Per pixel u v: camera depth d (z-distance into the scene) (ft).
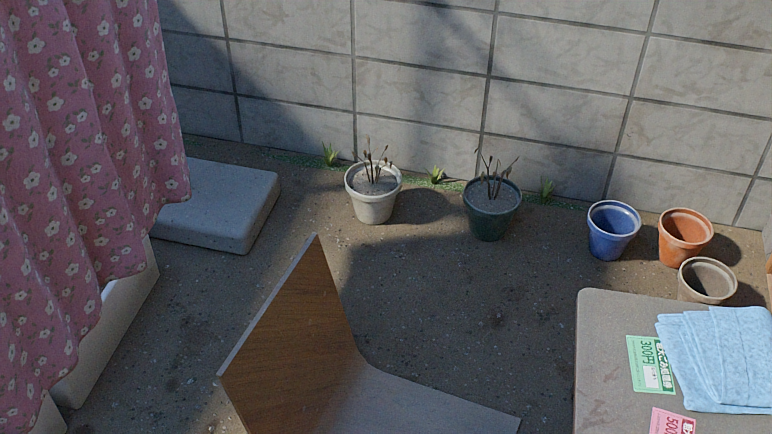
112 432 5.764
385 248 7.241
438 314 6.661
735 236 7.421
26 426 4.275
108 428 5.788
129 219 4.865
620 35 6.450
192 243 7.162
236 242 6.992
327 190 7.838
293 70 7.547
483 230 7.194
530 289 6.886
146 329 6.494
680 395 4.845
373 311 6.677
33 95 3.976
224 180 7.482
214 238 7.031
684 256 6.907
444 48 6.962
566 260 7.156
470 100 7.277
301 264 5.168
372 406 5.916
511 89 7.082
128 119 4.807
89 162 4.413
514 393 6.076
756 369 4.868
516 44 6.754
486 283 6.933
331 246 7.251
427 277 6.978
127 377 6.133
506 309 6.712
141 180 5.178
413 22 6.858
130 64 4.817
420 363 6.279
